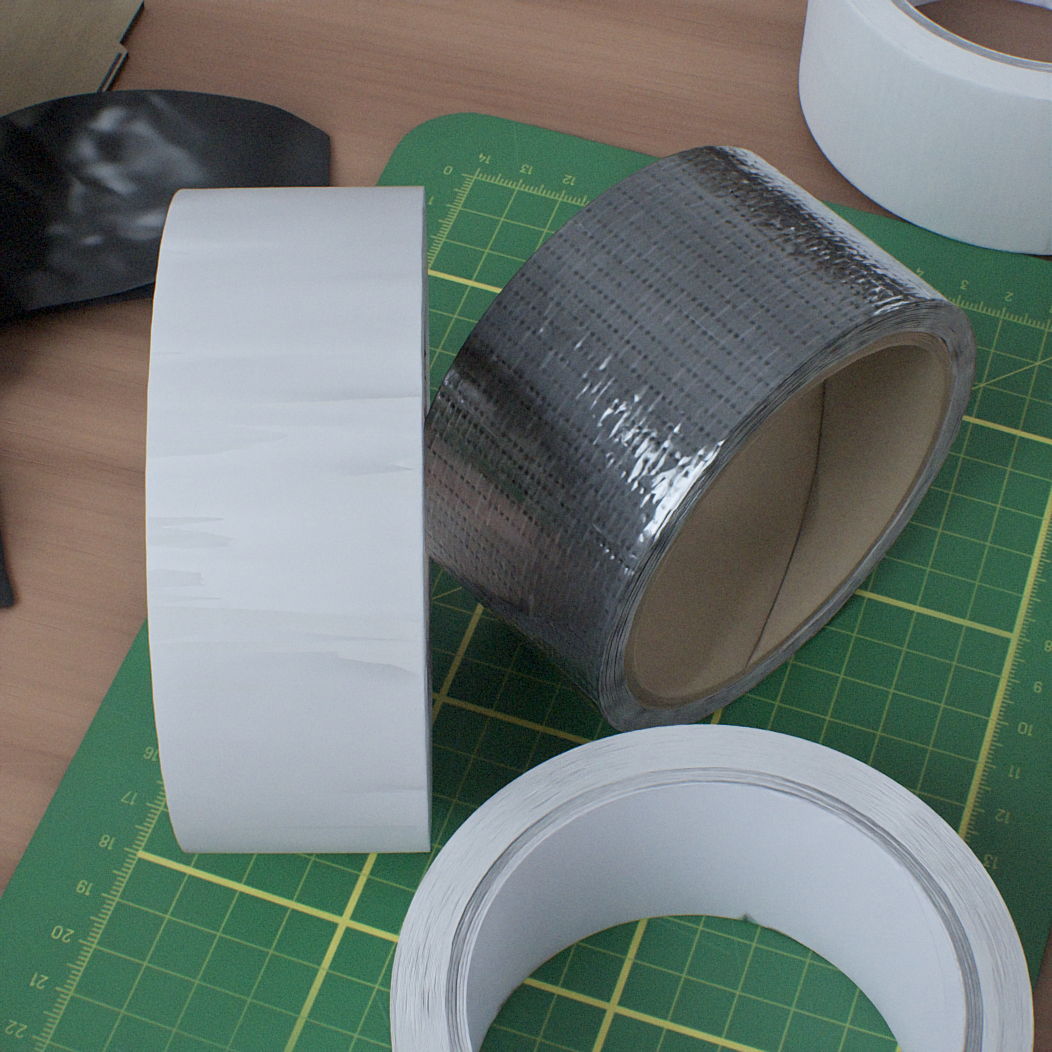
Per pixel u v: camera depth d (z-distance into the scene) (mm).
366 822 385
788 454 467
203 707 365
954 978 377
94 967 424
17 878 435
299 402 361
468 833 389
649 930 430
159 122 532
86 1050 415
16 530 485
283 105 558
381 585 359
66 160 529
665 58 569
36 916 430
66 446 498
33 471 494
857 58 516
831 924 416
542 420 397
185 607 359
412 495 359
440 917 380
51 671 465
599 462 391
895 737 454
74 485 492
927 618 470
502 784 448
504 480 403
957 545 481
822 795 394
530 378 399
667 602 460
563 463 395
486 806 392
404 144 546
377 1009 420
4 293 514
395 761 372
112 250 517
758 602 460
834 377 458
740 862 414
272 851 400
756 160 427
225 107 536
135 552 482
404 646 362
